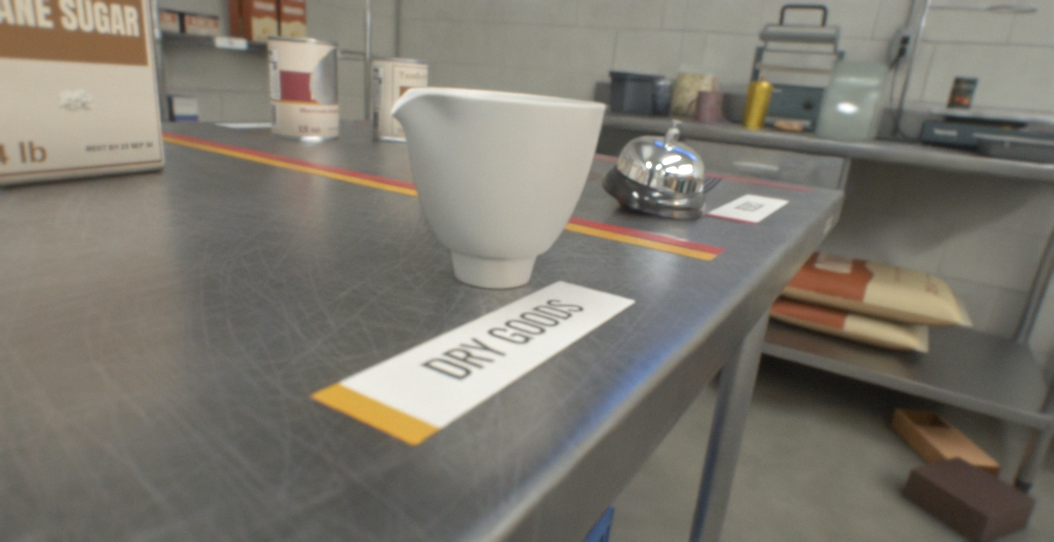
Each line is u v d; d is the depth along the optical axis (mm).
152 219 349
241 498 138
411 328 236
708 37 2562
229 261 292
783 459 1794
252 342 213
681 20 2602
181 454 151
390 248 336
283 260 300
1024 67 2071
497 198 253
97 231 318
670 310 280
